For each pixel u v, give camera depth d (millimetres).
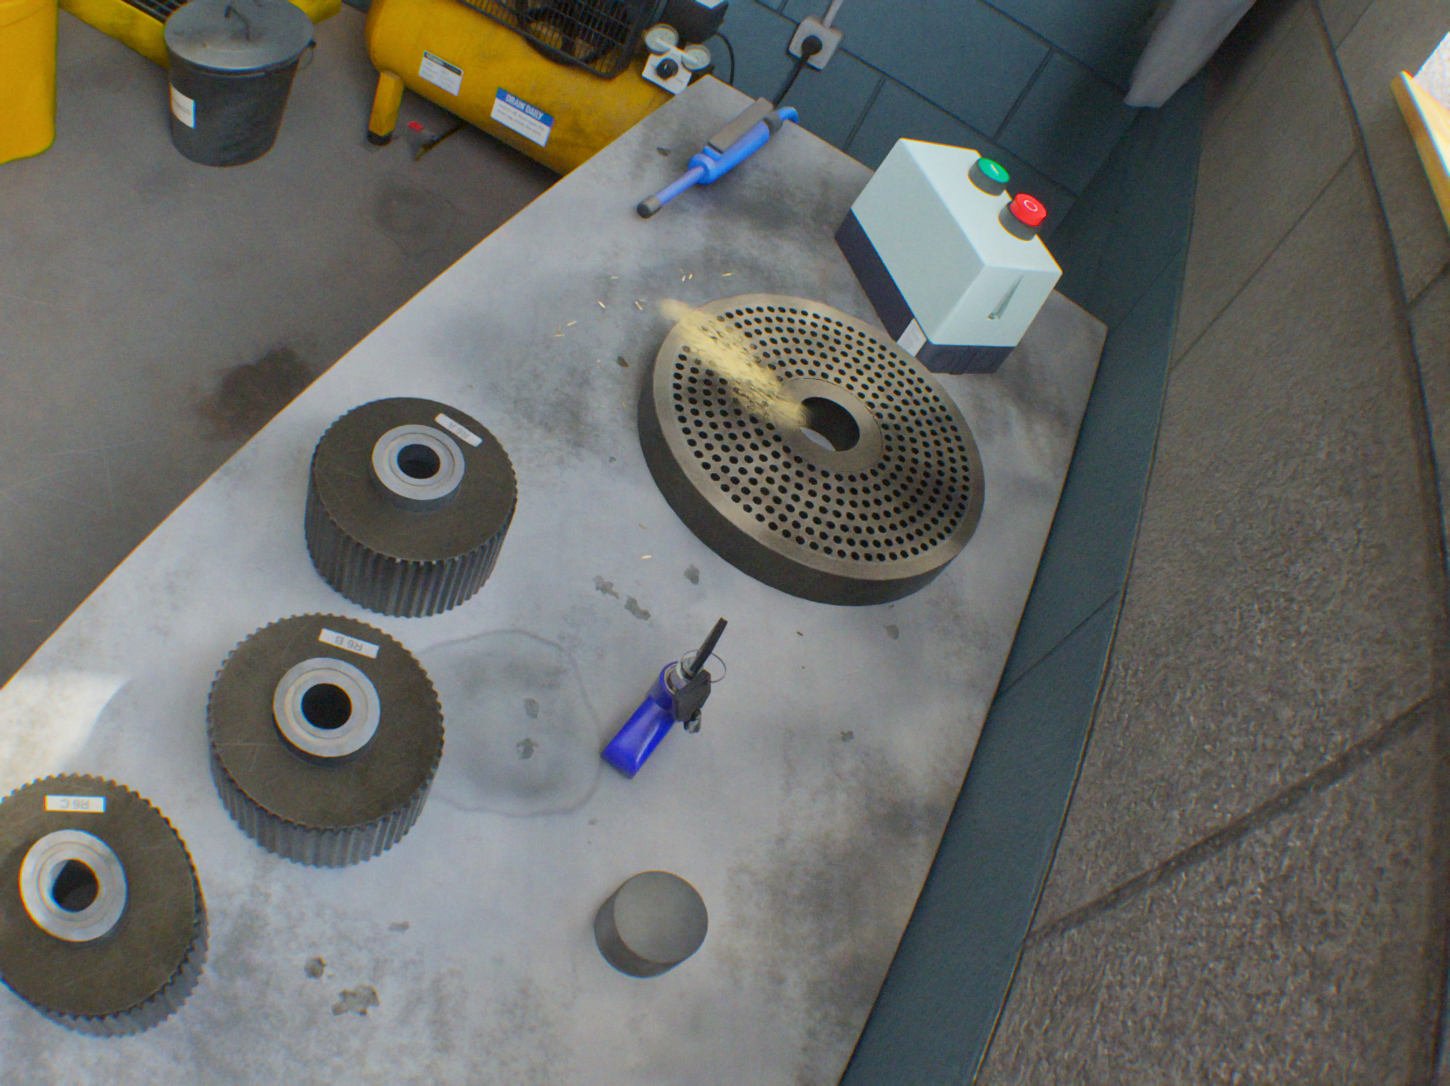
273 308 1812
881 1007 573
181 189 1894
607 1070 503
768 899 594
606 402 771
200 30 1783
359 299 1897
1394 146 561
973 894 565
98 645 529
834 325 858
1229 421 622
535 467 715
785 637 707
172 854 431
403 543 575
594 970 534
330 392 688
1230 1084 270
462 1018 493
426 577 585
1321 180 674
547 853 564
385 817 484
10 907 381
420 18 1935
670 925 524
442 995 496
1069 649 668
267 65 1785
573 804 587
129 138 1923
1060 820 523
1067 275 1605
